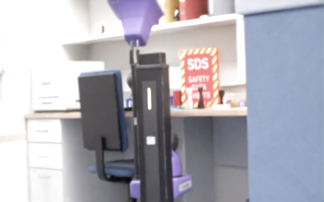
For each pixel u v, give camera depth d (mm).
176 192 3774
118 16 3994
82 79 4405
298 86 1095
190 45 4824
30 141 5114
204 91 4318
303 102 1089
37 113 5138
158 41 5052
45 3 5312
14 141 2427
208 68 4299
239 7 1163
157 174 3703
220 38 4623
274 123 1132
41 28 5282
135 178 3905
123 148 4217
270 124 1138
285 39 1109
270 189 1143
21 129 5134
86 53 5619
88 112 4397
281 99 1120
